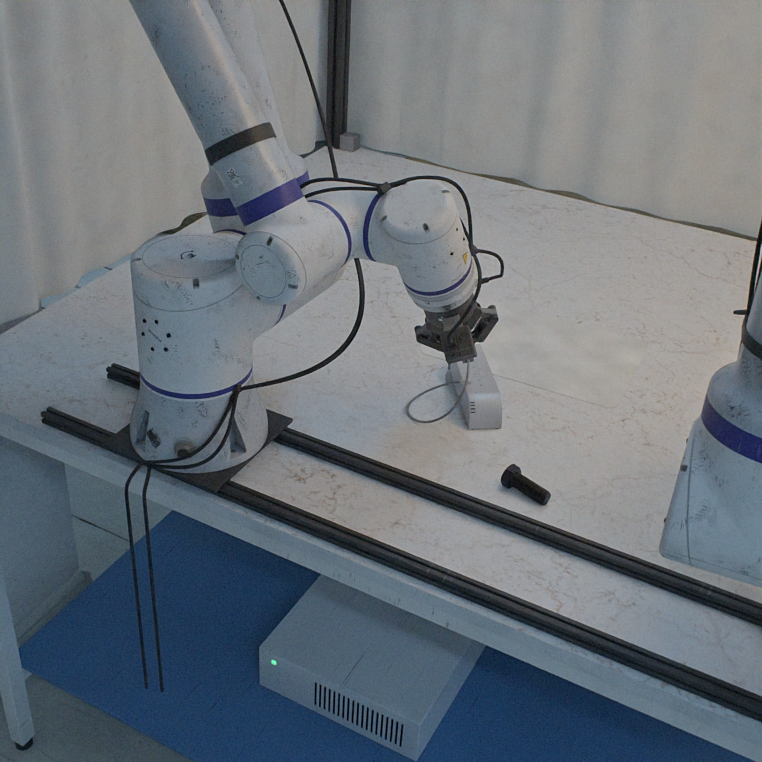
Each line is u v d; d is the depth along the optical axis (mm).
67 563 2342
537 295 1960
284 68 2345
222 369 1379
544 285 1995
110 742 2149
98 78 1825
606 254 2121
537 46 2268
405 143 2540
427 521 1402
